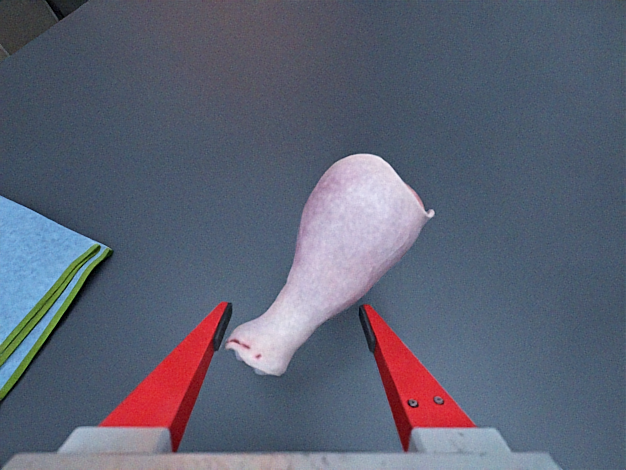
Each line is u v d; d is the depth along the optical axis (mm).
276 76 403
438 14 447
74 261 283
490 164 329
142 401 105
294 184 328
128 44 446
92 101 397
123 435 90
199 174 339
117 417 99
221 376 249
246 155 348
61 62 434
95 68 425
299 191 324
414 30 434
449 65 399
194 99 391
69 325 272
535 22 430
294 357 253
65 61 435
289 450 226
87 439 89
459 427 100
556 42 410
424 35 428
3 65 437
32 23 1399
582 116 353
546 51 403
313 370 248
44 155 360
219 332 148
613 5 440
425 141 346
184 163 346
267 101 384
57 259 284
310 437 229
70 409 243
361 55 415
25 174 349
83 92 405
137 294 282
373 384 242
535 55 401
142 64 425
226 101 387
